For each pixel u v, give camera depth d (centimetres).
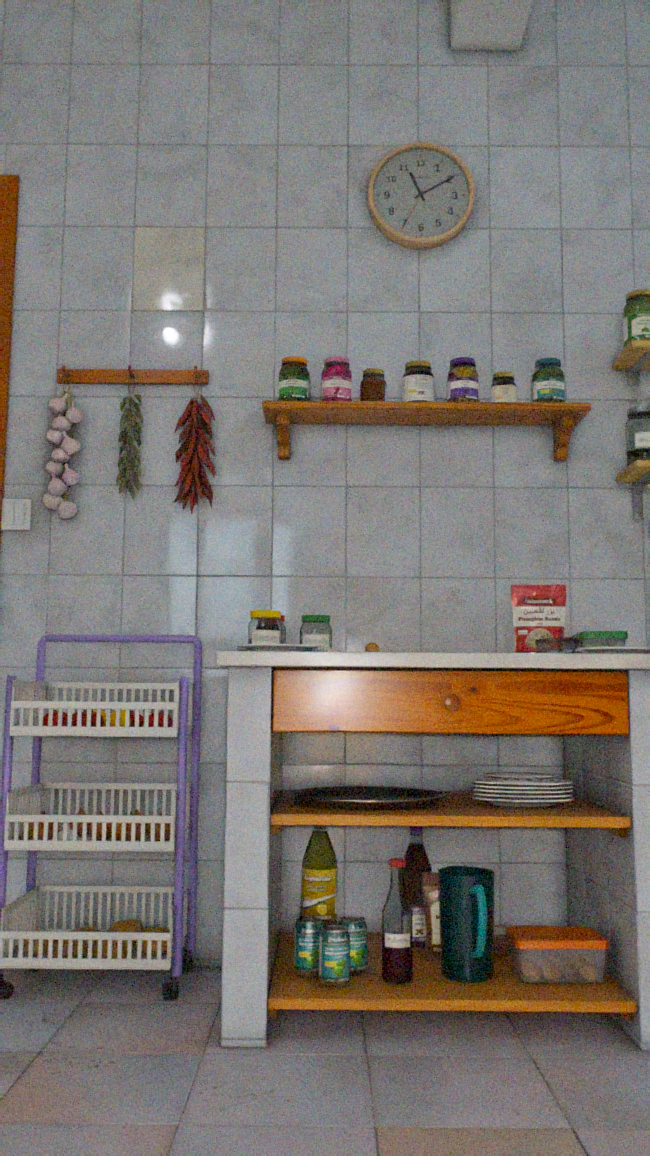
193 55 283.4
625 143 279.3
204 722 258.8
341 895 253.0
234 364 271.4
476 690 201.2
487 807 215.1
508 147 279.3
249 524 265.6
